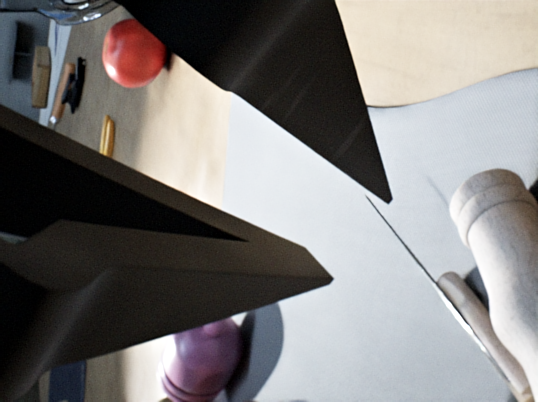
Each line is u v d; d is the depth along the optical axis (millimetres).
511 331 176
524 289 177
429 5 288
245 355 429
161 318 121
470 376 229
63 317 97
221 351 414
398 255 283
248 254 138
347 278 321
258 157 449
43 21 4777
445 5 277
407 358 266
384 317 286
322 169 359
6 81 4729
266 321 404
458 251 247
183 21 92
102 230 116
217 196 524
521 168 222
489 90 242
